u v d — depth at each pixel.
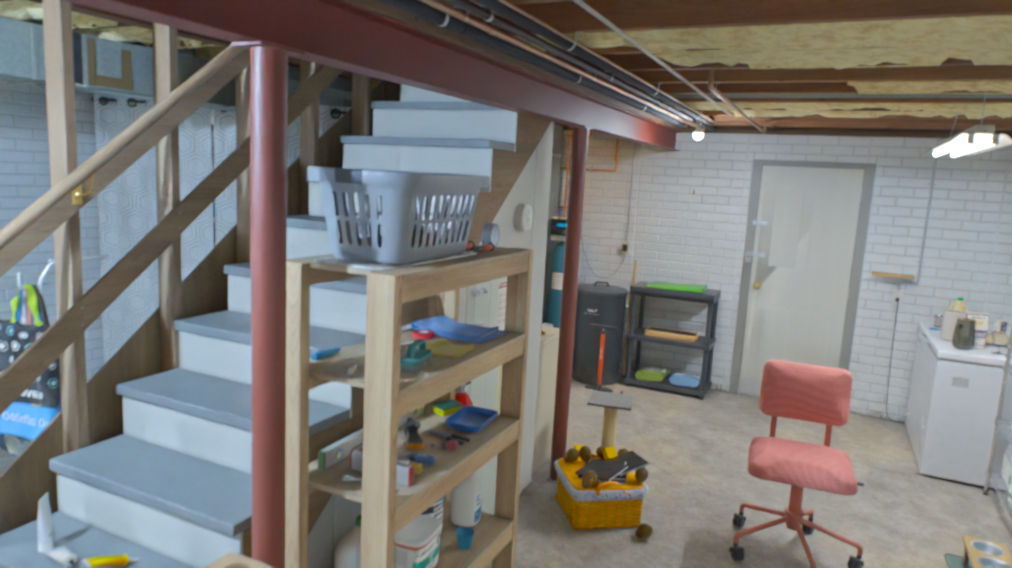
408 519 1.990
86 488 2.287
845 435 5.201
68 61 2.231
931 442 4.463
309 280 1.950
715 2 2.104
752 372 6.037
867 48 2.320
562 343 4.012
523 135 3.442
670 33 2.268
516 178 3.425
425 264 2.025
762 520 3.803
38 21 2.727
